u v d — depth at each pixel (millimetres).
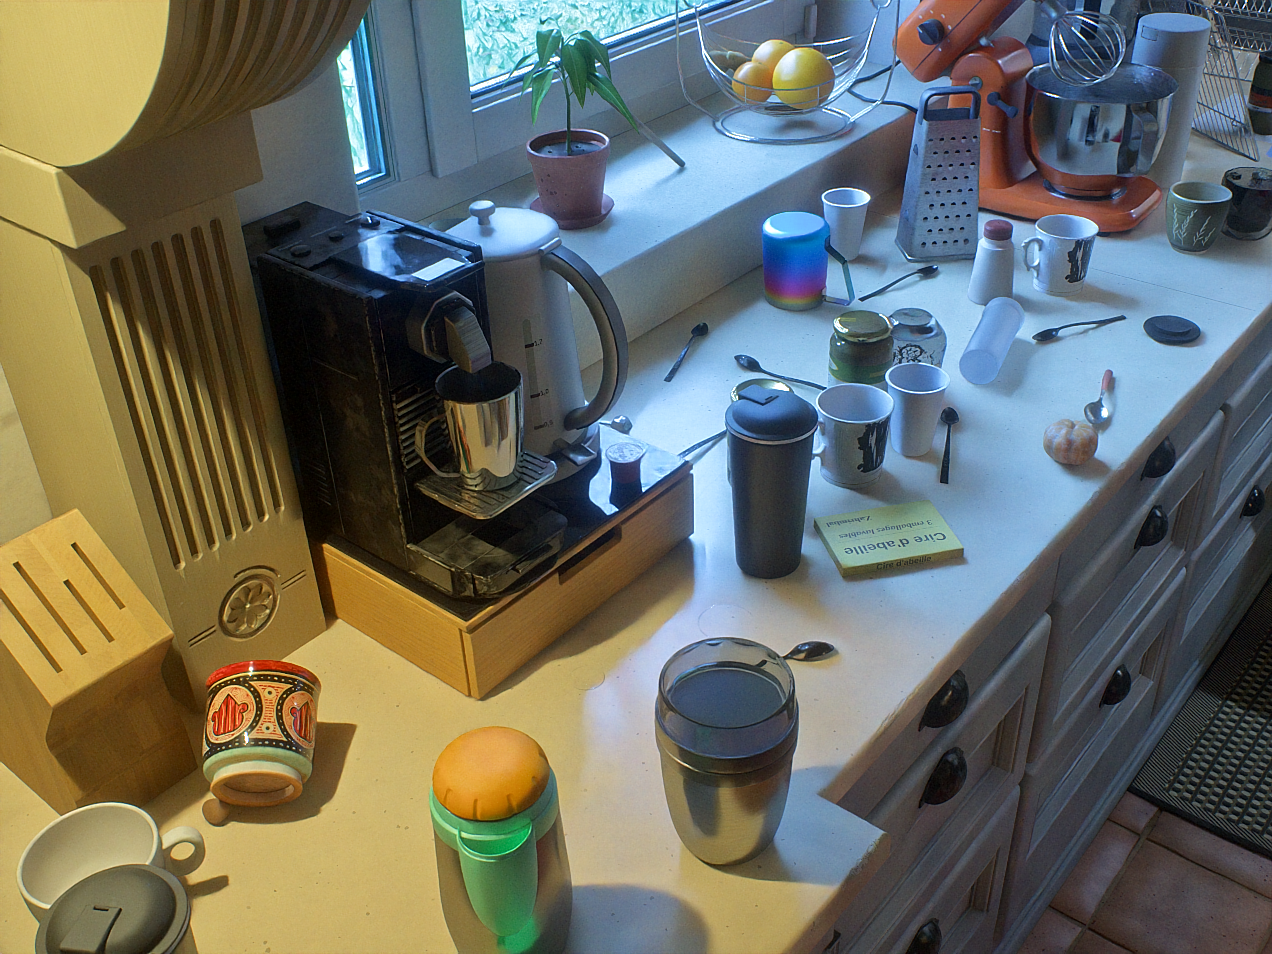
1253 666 2478
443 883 892
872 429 1392
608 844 1035
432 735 1142
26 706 987
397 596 1178
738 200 1827
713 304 1827
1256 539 2387
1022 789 1674
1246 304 1776
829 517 1373
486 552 1141
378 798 1083
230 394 1089
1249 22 2740
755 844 986
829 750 1112
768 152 1982
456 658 1159
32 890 956
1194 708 2393
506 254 1180
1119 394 1588
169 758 1086
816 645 1206
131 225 919
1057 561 1452
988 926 1747
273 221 1165
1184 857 2121
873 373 1496
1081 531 1488
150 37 719
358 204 1341
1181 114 2060
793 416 1214
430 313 1051
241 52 777
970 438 1516
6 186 918
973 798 1521
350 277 1062
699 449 1515
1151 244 1948
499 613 1153
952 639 1225
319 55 845
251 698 1048
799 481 1246
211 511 1107
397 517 1137
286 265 1076
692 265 1788
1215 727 2349
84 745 1026
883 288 1842
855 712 1149
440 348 1062
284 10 764
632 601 1287
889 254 1947
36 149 871
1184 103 2051
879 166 2104
